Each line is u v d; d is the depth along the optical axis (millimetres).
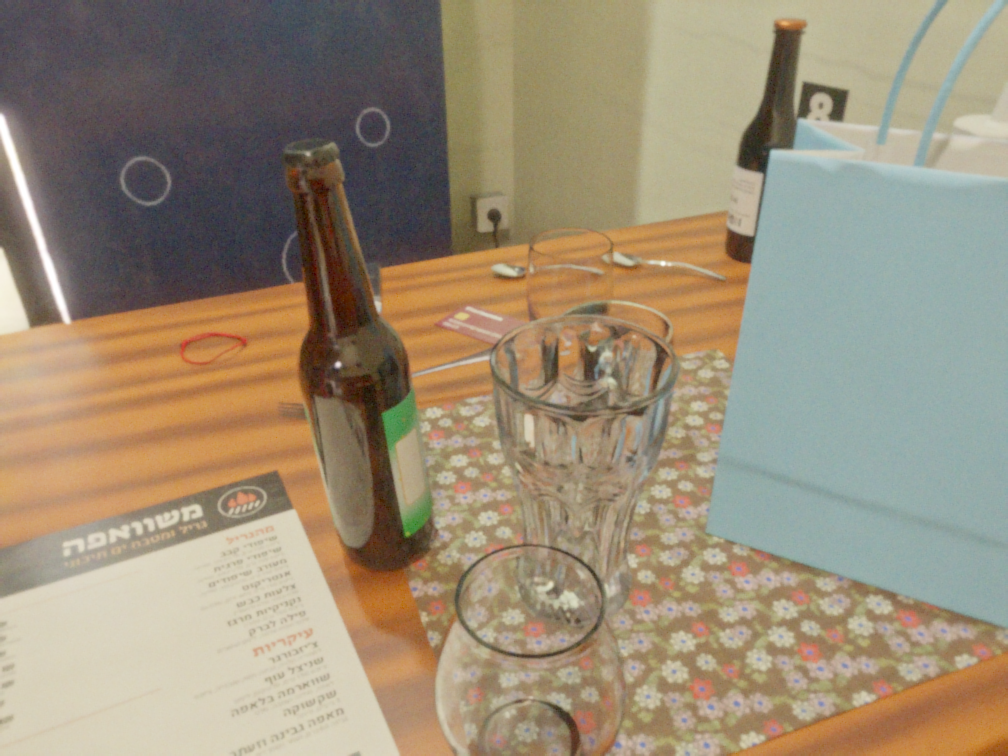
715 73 1257
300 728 412
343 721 415
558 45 1716
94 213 1125
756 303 453
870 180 401
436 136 1261
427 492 501
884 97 974
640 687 432
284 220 1233
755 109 1190
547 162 1889
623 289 859
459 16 1851
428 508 505
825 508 484
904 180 394
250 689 433
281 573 506
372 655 454
